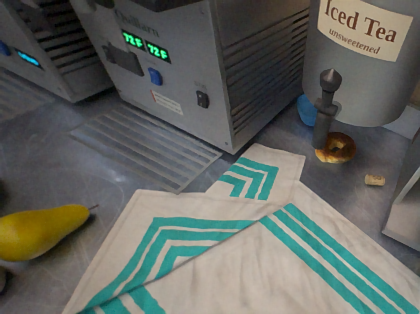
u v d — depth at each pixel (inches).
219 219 17.19
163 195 17.56
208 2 11.97
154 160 18.20
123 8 14.31
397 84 15.00
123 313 12.97
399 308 16.46
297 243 17.51
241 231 17.13
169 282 14.30
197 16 12.70
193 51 14.42
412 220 19.43
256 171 20.68
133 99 20.62
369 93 15.06
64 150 18.05
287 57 21.58
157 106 19.90
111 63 18.41
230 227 16.78
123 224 15.80
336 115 15.42
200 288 14.47
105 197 16.64
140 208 16.67
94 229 15.28
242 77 18.57
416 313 16.51
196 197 17.71
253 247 16.64
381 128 28.52
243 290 14.91
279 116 25.79
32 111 19.46
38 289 12.93
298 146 23.72
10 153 17.01
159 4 9.92
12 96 18.81
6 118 17.50
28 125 18.64
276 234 17.57
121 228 15.63
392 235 18.76
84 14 15.96
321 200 20.41
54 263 13.77
